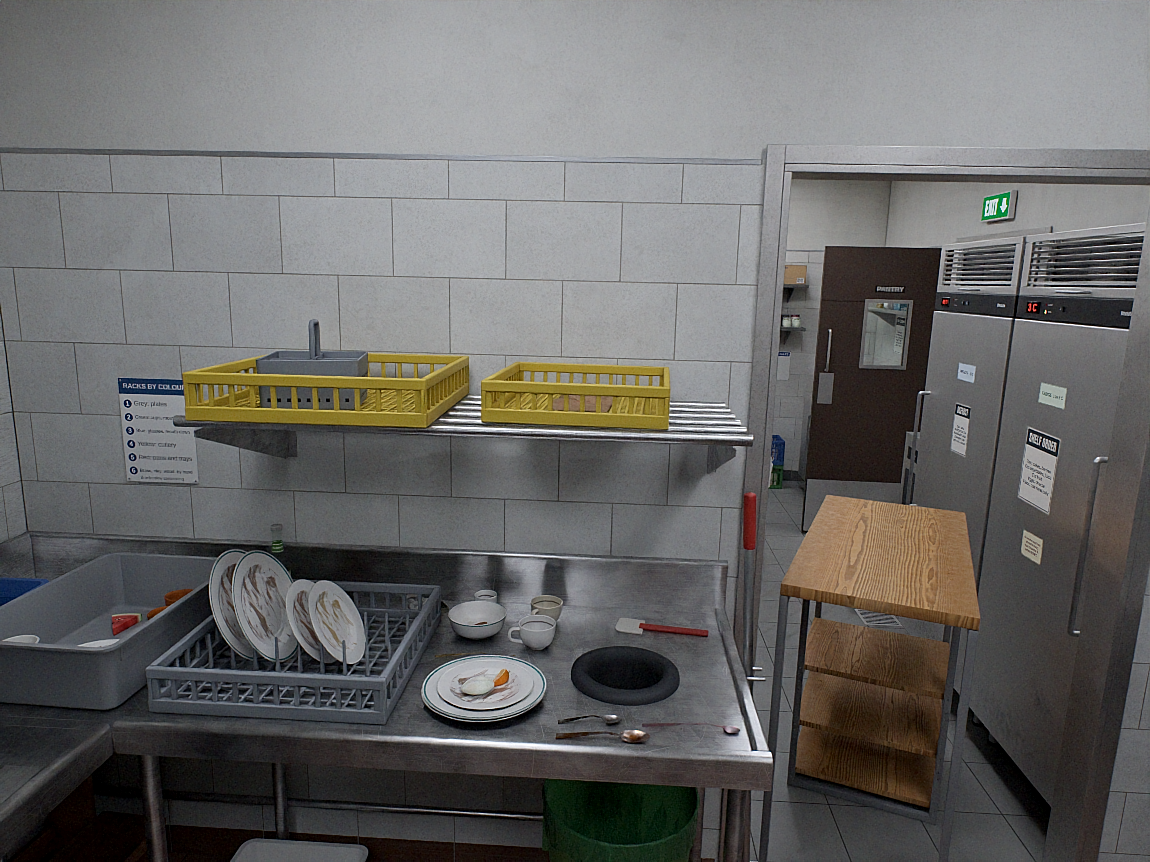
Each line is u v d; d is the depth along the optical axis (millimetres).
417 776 2338
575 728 1587
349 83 1965
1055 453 2562
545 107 1949
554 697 1702
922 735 2727
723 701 1703
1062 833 2316
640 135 1950
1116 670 2133
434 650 1903
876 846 2541
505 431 1603
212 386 1577
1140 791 2212
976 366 3152
